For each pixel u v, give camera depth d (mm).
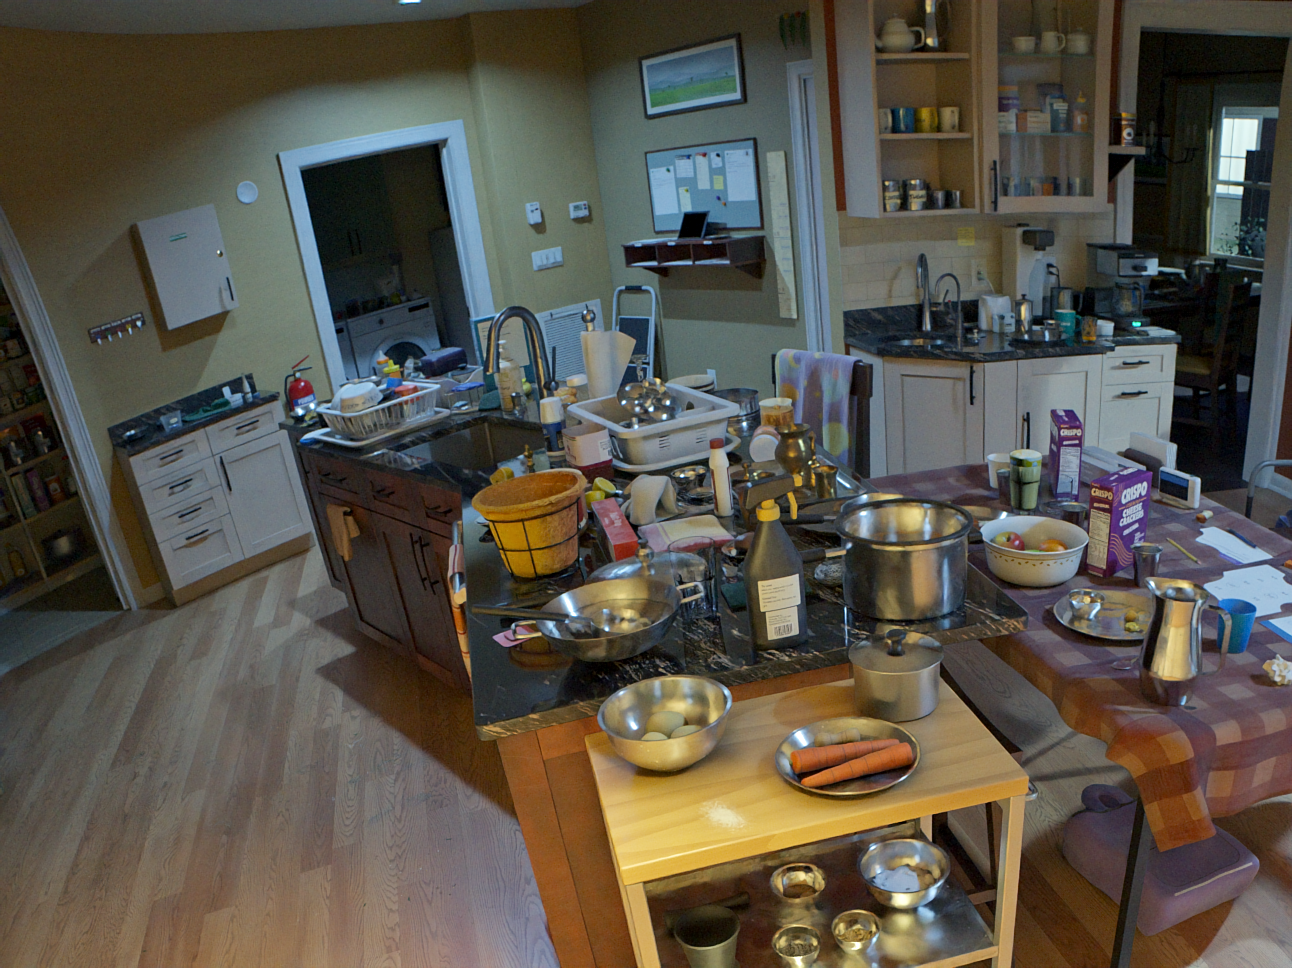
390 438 3161
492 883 2773
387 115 4425
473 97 4623
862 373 2833
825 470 2168
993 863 2092
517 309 2771
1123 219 3669
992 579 2178
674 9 4160
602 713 1440
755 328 5150
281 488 4877
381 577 3459
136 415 4457
